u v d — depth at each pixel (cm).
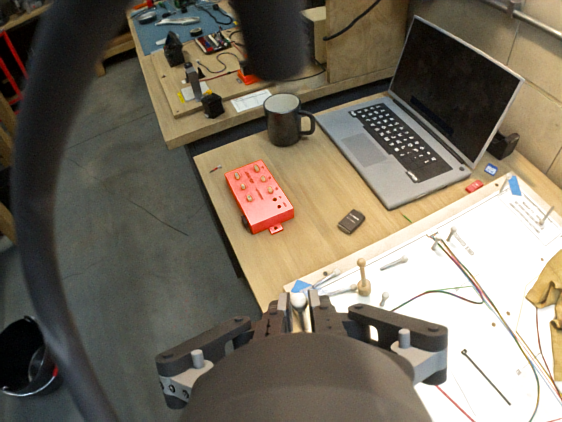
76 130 253.6
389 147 70.1
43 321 5.4
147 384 126.1
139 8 171.5
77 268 166.3
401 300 48.7
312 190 66.7
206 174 72.9
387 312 15.7
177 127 85.6
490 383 38.7
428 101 69.8
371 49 87.2
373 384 6.6
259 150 75.9
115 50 309.9
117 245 173.2
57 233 183.9
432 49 64.8
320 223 61.5
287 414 5.4
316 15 89.2
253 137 79.0
